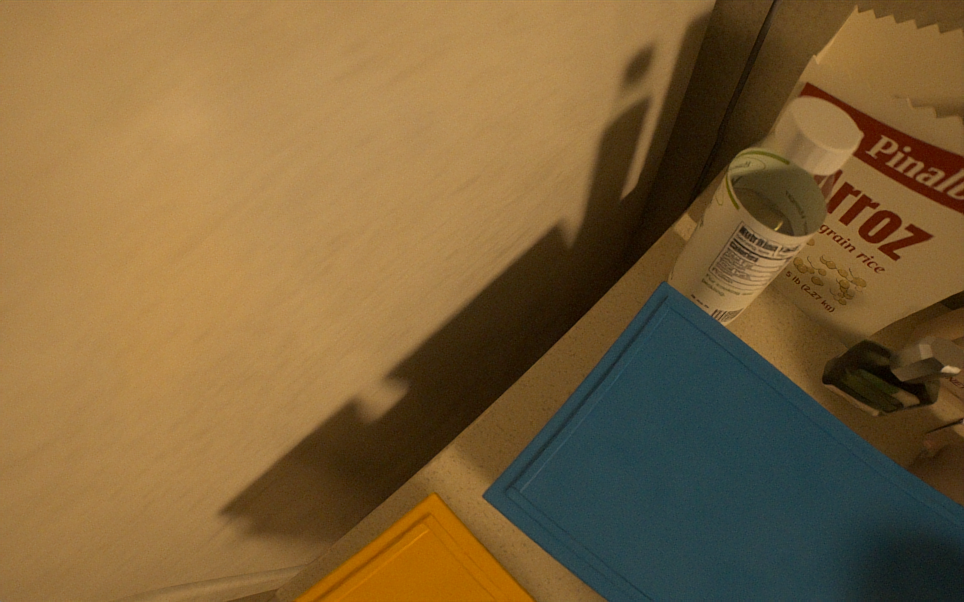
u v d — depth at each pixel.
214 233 0.145
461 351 0.413
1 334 0.105
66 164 0.093
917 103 0.252
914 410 0.311
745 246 0.249
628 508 0.234
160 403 0.174
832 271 0.305
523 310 0.466
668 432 0.250
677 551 0.220
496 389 0.625
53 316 0.114
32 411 0.126
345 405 0.314
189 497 0.239
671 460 0.243
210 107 0.114
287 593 0.287
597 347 0.359
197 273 0.150
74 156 0.093
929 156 0.207
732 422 0.249
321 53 0.129
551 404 0.342
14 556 0.163
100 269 0.118
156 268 0.135
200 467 0.228
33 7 0.073
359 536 0.306
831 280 0.311
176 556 0.274
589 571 0.220
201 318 0.165
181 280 0.146
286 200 0.160
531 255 0.378
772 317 0.359
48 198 0.094
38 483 0.147
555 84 0.232
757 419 0.248
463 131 0.207
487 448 0.331
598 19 0.216
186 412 0.191
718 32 0.390
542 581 0.286
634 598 0.210
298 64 0.126
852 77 0.269
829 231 0.286
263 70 0.119
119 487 0.184
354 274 0.222
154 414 0.175
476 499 0.315
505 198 0.281
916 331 0.338
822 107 0.193
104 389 0.145
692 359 0.268
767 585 0.205
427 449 0.580
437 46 0.160
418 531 0.234
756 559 0.212
